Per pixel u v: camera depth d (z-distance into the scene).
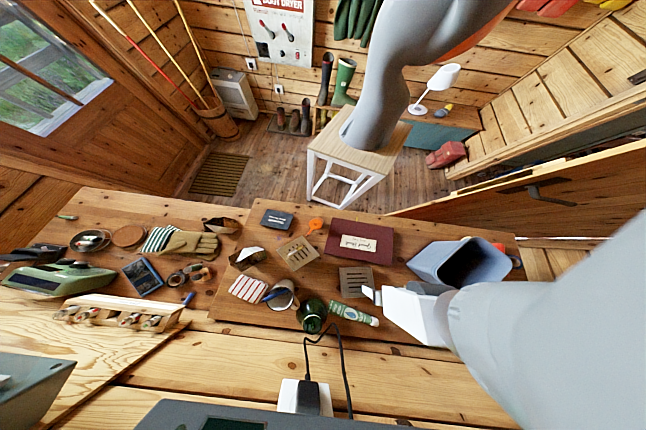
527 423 0.060
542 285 0.079
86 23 0.709
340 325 0.403
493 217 0.708
